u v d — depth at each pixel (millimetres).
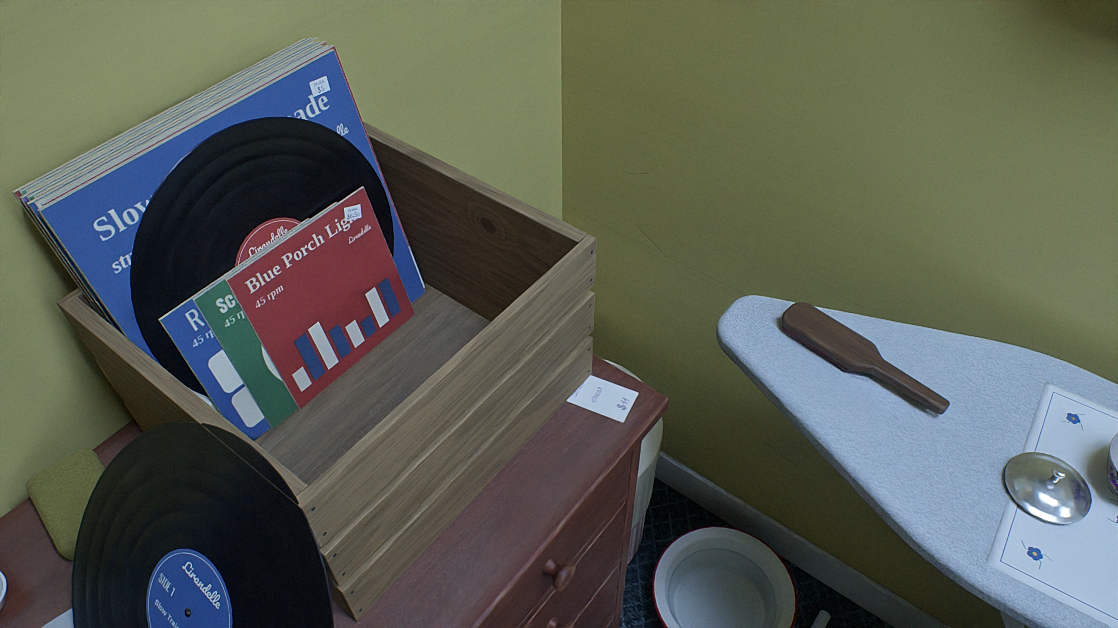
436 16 1014
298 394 879
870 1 923
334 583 692
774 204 1188
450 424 723
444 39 1045
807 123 1071
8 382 771
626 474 981
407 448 668
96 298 715
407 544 748
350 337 914
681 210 1315
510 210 811
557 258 810
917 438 917
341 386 909
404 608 746
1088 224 919
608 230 1461
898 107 979
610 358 1708
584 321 844
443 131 1128
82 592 691
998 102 901
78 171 681
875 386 968
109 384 867
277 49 847
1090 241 929
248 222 790
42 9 648
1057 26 818
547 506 817
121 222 698
